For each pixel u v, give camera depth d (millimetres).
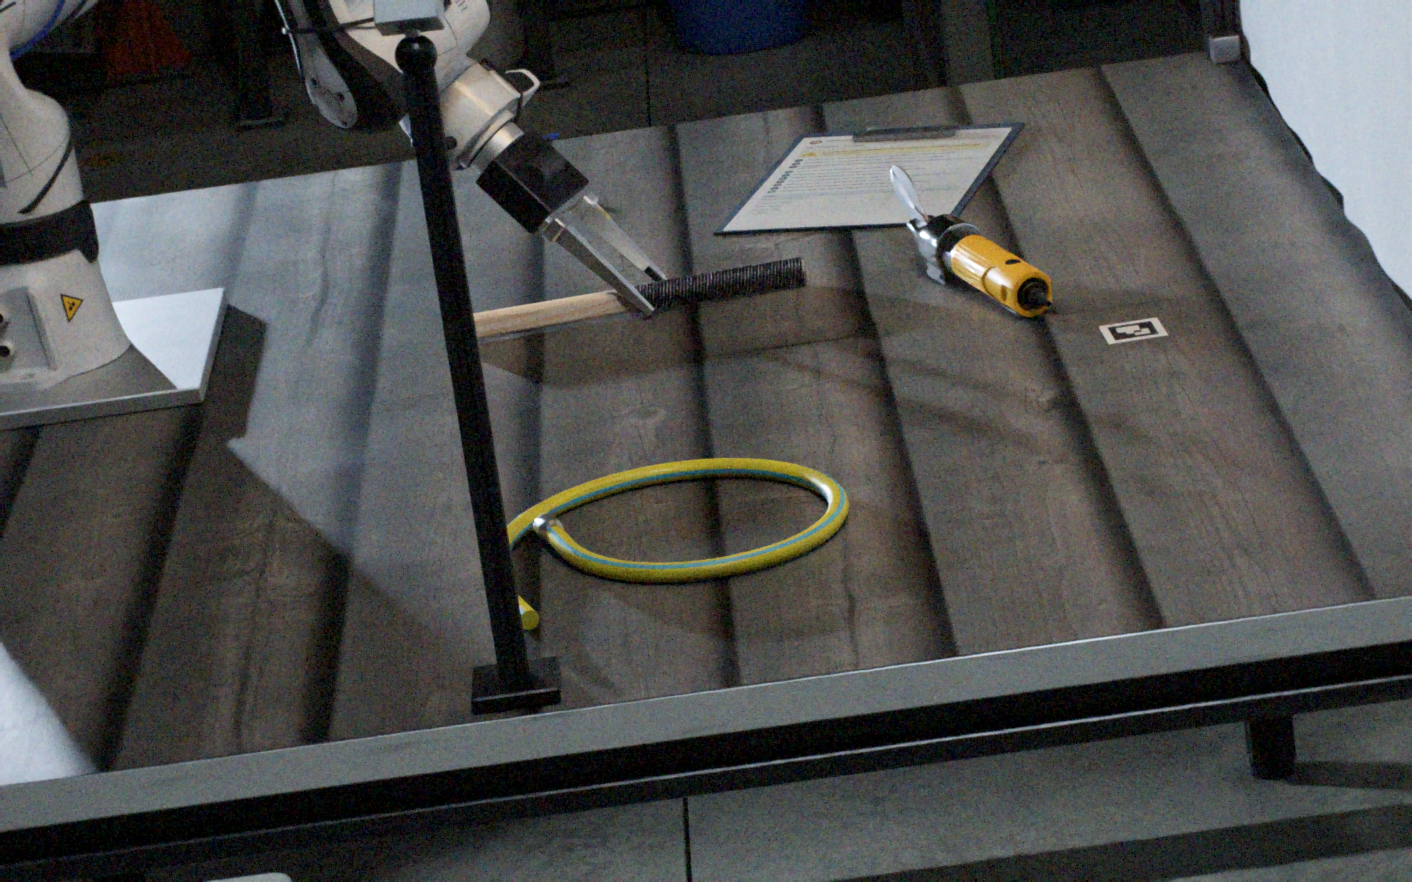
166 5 8220
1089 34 7477
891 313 3496
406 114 3570
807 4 7735
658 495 3146
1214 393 3198
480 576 3032
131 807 2785
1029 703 2794
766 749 2810
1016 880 4234
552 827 4509
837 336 3456
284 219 4033
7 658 3001
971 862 4288
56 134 3549
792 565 2969
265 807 2799
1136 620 2788
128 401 3507
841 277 3612
